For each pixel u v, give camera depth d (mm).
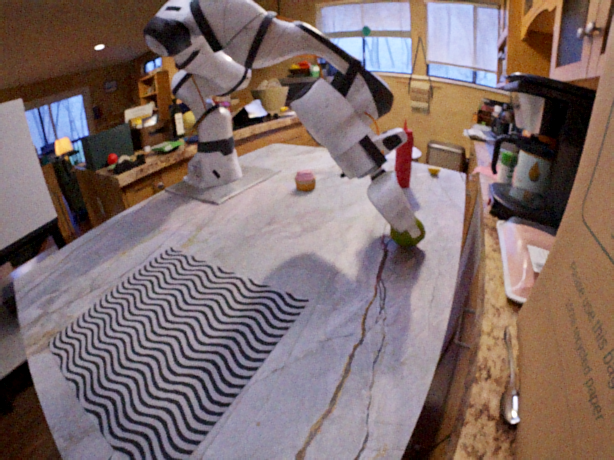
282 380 295
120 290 425
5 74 1971
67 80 3458
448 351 664
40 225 866
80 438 187
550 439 111
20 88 2703
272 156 1106
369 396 270
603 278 117
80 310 372
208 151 774
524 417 158
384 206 403
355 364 311
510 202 508
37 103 3101
